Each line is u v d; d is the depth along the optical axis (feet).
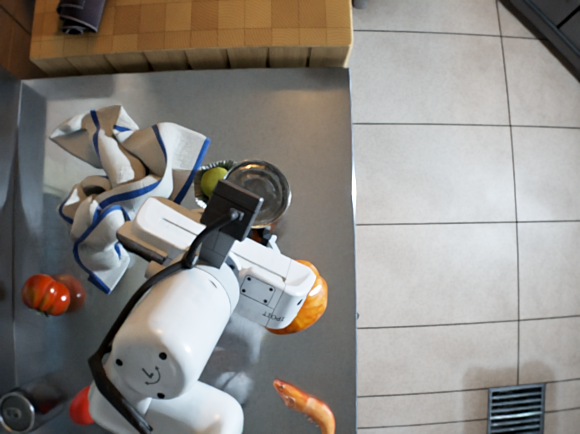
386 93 5.767
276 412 2.671
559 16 5.184
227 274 1.713
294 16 2.680
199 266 1.664
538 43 5.824
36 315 2.714
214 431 1.488
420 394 5.496
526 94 5.769
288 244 2.745
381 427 5.469
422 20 5.842
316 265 2.736
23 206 2.764
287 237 2.748
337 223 2.753
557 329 5.541
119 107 2.778
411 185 5.680
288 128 2.796
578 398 5.470
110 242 2.515
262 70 2.823
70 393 2.678
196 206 2.762
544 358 5.514
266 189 2.028
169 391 1.420
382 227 5.643
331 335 2.705
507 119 5.743
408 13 5.849
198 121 2.800
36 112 2.808
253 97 2.810
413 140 5.722
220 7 2.687
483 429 5.451
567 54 5.572
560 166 5.698
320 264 2.736
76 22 2.557
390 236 5.635
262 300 1.833
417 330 5.550
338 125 2.797
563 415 5.455
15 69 3.834
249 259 1.916
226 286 1.678
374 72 5.787
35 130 2.799
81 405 2.516
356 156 5.707
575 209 5.656
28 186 2.773
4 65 3.652
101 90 2.817
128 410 1.361
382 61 5.798
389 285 5.591
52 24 2.683
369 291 5.586
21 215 2.760
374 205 5.663
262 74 2.821
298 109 2.804
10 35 3.712
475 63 5.799
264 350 2.699
